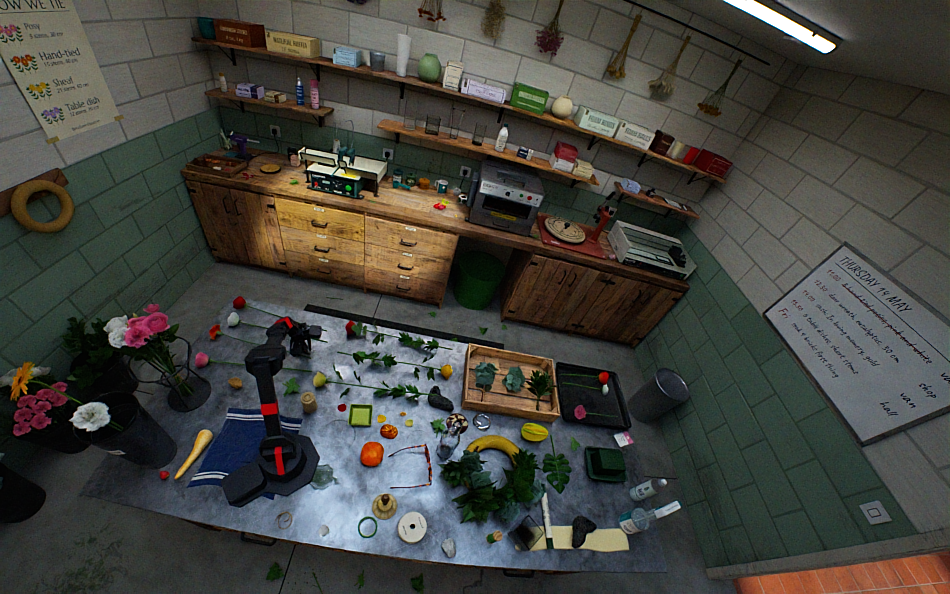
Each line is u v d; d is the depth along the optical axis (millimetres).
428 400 1279
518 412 1304
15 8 995
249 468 920
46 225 1260
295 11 1852
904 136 1247
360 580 1448
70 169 1371
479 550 960
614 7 1753
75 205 1435
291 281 2747
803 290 1629
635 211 2735
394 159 2563
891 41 929
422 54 2019
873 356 1254
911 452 1066
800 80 1798
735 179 2248
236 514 868
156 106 1756
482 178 2116
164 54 1704
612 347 3107
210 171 2076
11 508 1140
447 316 2892
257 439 1032
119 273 1775
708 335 2276
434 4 1814
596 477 1215
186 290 2401
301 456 968
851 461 1260
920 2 653
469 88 1984
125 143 1626
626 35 1850
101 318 1705
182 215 2194
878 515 1107
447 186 2707
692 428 2229
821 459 1382
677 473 2258
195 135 2127
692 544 1911
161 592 1220
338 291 2796
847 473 1263
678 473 2249
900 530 1037
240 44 1826
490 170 2256
